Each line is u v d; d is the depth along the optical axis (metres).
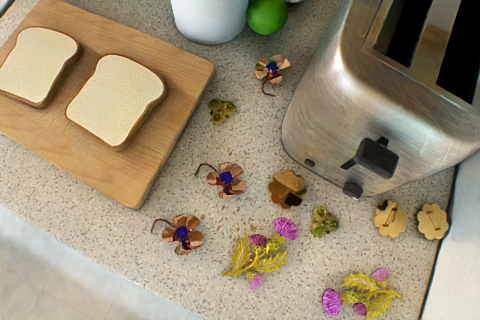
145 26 0.437
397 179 0.274
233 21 0.394
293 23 0.445
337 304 0.334
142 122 0.371
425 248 0.359
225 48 0.429
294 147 0.345
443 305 0.314
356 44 0.215
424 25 0.222
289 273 0.348
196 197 0.370
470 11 0.279
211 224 0.362
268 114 0.402
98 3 0.448
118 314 1.138
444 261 0.344
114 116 0.363
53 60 0.383
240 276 0.346
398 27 0.316
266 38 0.435
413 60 0.212
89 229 0.355
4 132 0.367
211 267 0.348
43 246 1.199
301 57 0.428
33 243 1.200
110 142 0.354
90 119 0.361
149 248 0.352
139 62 0.384
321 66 0.235
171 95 0.387
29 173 0.371
